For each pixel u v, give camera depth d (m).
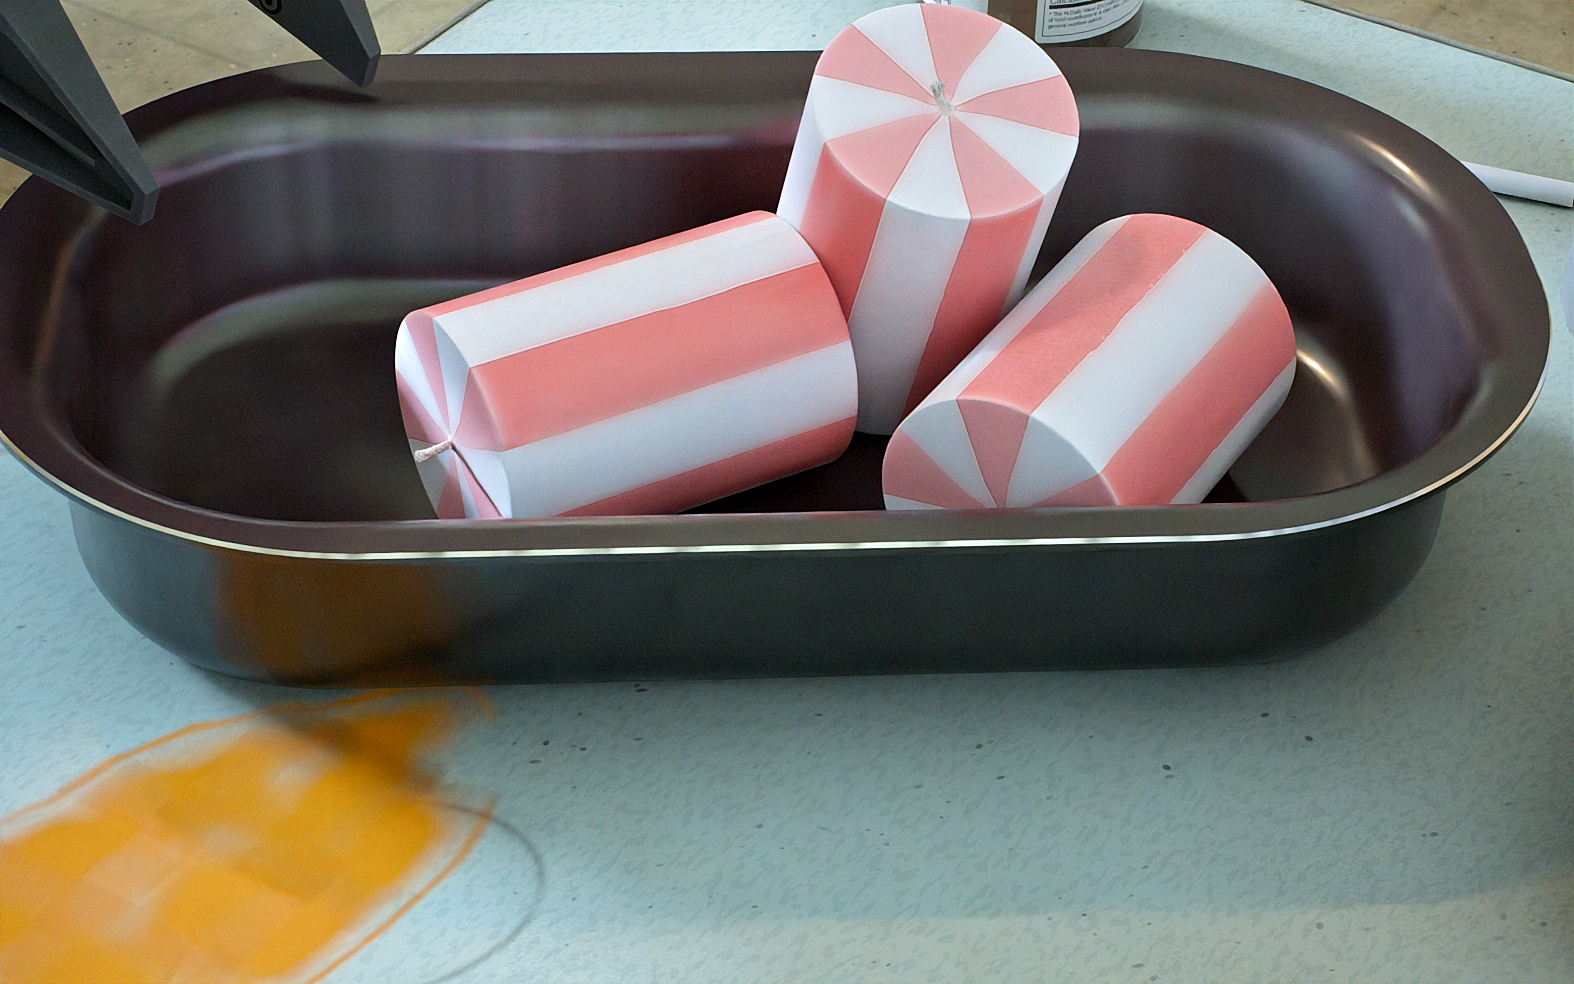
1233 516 0.769
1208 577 0.798
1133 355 0.819
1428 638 0.845
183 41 2.527
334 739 0.803
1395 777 0.804
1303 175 0.917
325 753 0.800
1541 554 0.874
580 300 0.827
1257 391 0.850
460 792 0.790
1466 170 0.890
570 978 0.743
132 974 0.740
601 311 0.825
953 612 0.799
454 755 0.800
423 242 0.931
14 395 0.793
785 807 0.789
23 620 0.835
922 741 0.809
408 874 0.767
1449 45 1.084
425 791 0.790
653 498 0.836
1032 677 0.829
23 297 0.827
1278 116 0.918
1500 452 0.909
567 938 0.753
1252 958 0.754
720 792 0.792
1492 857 0.783
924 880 0.771
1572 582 0.865
